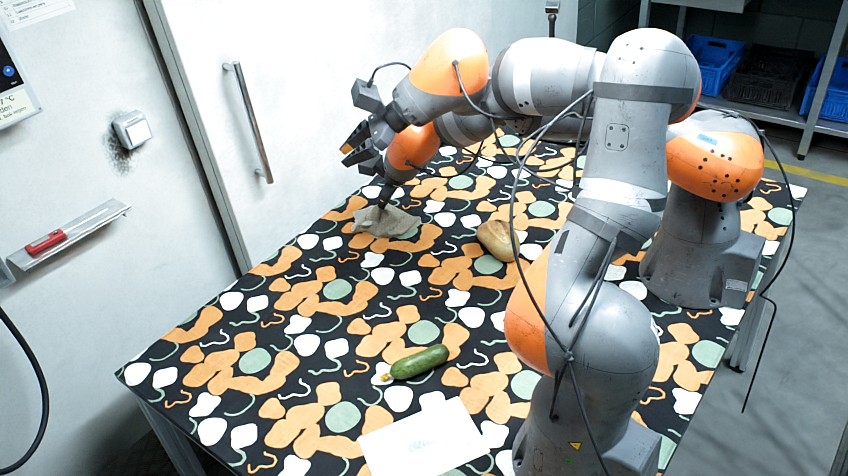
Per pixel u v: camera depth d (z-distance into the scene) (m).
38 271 1.554
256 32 1.696
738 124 1.334
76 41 1.455
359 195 2.054
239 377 1.509
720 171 1.294
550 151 2.145
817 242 2.779
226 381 1.503
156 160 1.704
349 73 2.015
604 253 0.996
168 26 1.507
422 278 1.715
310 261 1.818
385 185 1.780
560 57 1.091
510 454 1.282
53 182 1.514
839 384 2.218
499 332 1.538
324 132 2.011
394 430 1.351
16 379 1.598
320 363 1.517
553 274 1.005
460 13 2.369
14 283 1.519
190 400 1.470
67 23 1.429
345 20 1.931
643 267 1.624
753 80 3.525
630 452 1.095
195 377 1.523
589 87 1.101
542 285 1.009
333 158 2.081
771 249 1.670
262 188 1.884
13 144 1.421
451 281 1.695
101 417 1.828
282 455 1.332
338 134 2.064
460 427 1.341
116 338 1.783
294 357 1.540
